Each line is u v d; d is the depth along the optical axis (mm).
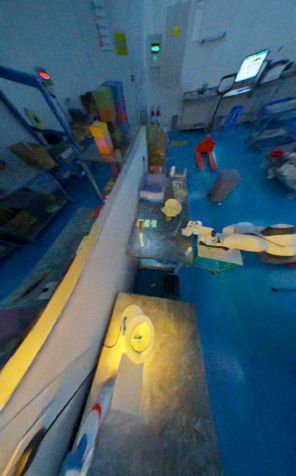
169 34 3710
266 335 1350
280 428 1121
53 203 2424
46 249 2025
